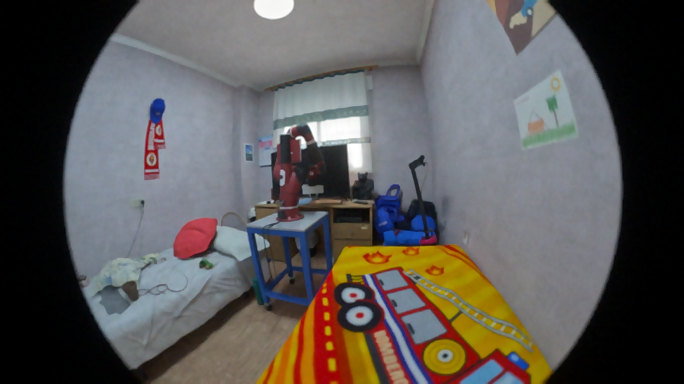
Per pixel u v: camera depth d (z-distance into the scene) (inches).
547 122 11.59
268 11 35.29
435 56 48.15
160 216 45.67
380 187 85.31
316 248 96.76
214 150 74.50
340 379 11.53
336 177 75.72
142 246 35.79
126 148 30.27
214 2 24.60
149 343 11.98
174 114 49.38
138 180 36.44
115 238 24.99
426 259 37.24
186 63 47.44
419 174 80.17
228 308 42.73
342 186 75.50
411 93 76.44
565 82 6.41
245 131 88.39
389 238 65.22
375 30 52.47
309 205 71.43
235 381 18.22
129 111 28.47
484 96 26.35
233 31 41.79
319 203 75.00
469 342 13.01
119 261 20.05
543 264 12.35
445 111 51.88
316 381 10.95
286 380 10.51
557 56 5.80
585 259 5.38
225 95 76.81
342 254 44.11
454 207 51.01
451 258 35.26
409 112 77.95
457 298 21.62
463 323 16.52
